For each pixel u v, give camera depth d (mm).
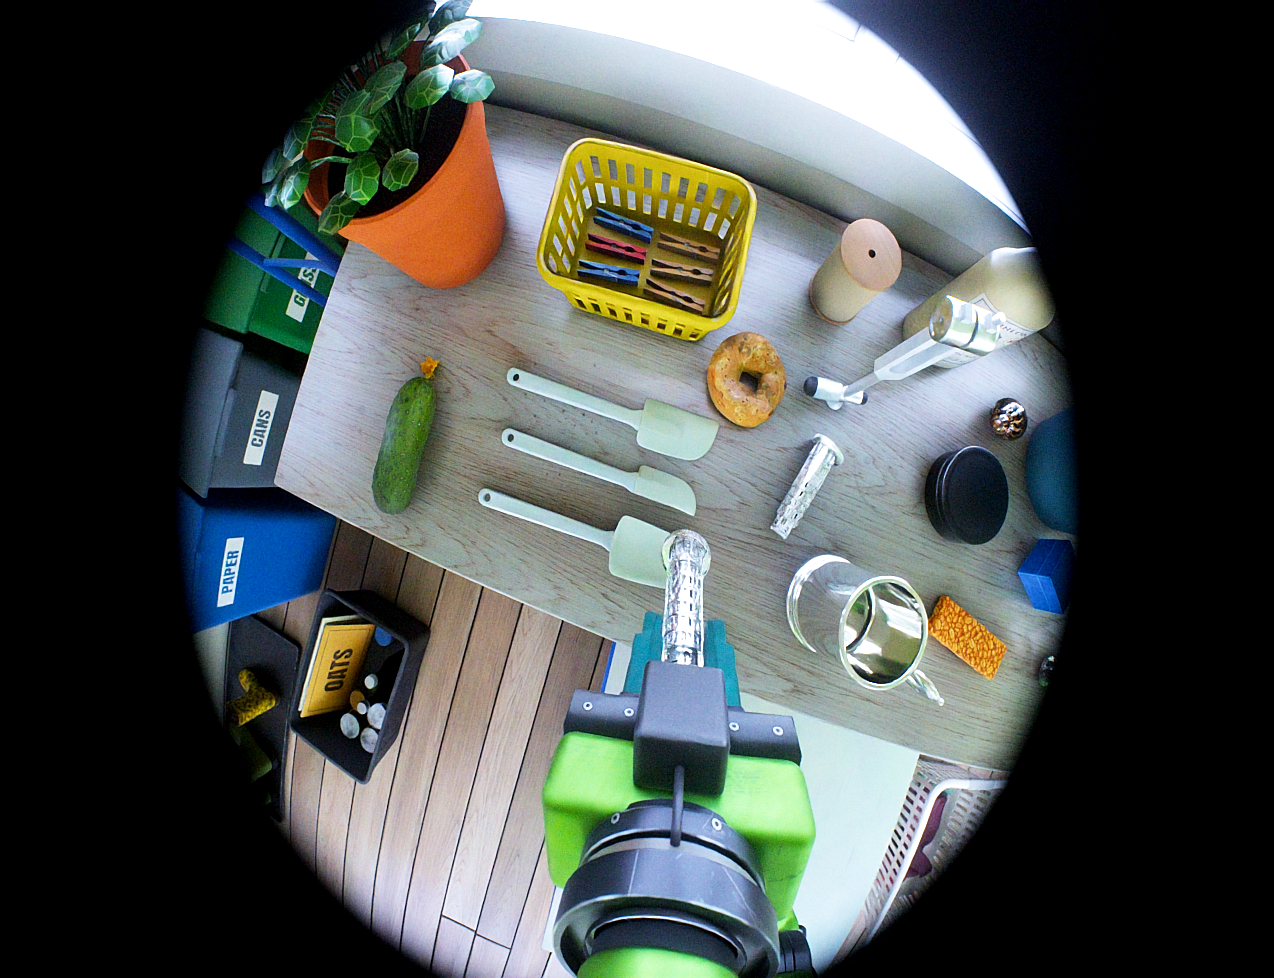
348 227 324
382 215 317
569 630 1318
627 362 474
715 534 463
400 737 1321
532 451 465
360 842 1310
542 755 1305
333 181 357
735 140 447
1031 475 440
